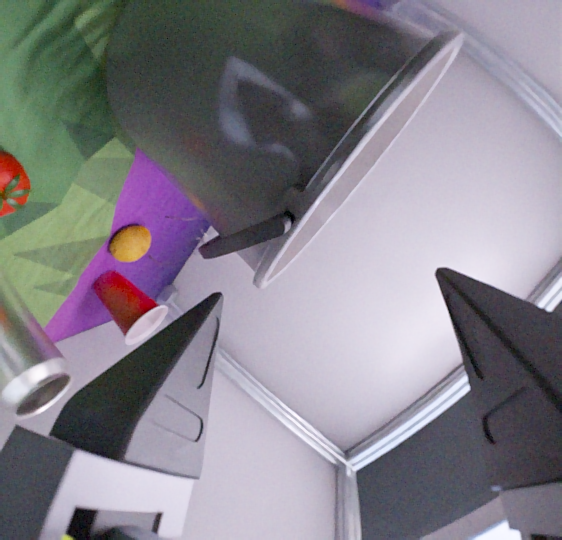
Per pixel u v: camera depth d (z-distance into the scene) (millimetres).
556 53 261
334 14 100
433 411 509
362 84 95
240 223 158
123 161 268
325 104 101
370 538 851
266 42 106
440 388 518
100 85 180
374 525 836
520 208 424
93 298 408
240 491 396
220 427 493
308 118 106
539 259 427
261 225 117
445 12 358
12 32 99
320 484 521
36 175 189
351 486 532
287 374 633
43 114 158
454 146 445
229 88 119
